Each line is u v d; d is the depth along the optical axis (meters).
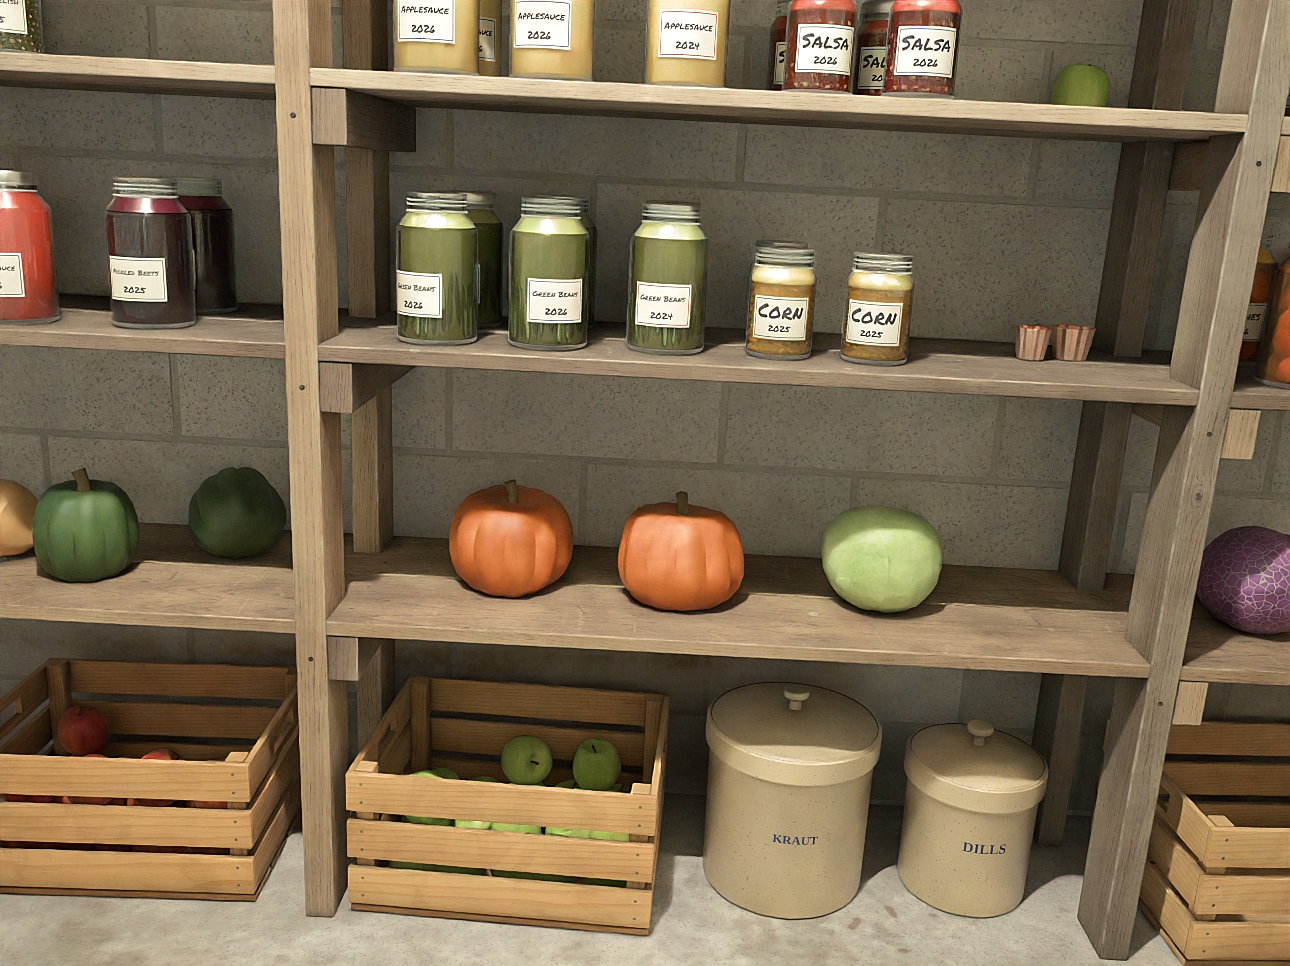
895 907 1.559
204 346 1.285
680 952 1.446
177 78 1.211
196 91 1.427
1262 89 1.191
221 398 1.661
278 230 1.595
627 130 1.552
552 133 1.555
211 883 1.484
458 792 1.429
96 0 1.523
